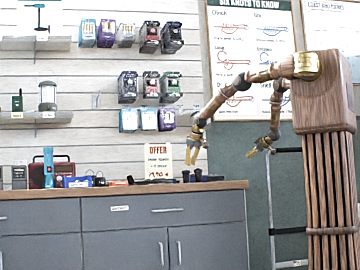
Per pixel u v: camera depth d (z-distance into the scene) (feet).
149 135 9.893
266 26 10.971
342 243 6.956
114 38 9.417
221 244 8.065
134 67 9.982
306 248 10.604
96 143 9.597
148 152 9.842
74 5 9.810
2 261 7.140
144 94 9.445
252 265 10.231
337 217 7.086
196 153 8.381
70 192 7.465
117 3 10.053
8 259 7.167
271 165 10.618
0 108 8.522
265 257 10.328
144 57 10.063
